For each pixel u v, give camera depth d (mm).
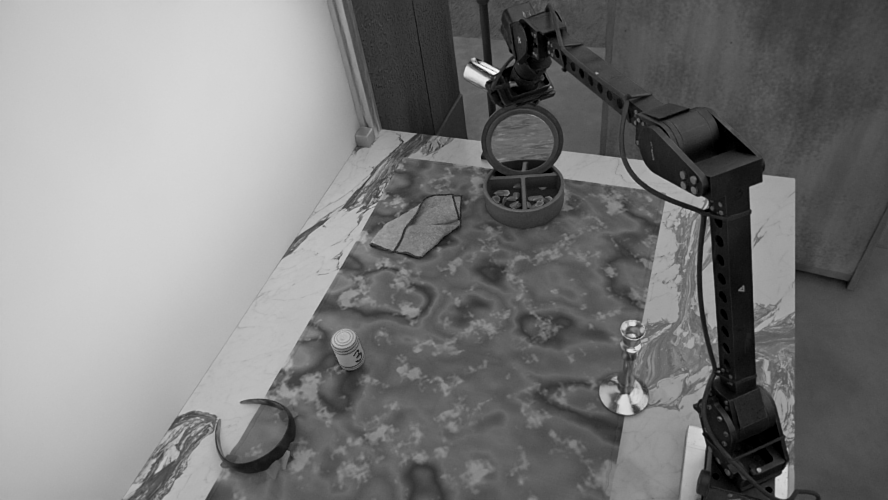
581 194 1498
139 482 1143
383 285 1383
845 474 1829
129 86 997
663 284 1298
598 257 1364
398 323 1310
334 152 1620
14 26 815
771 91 1877
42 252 904
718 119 799
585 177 1536
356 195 1591
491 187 1512
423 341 1273
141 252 1075
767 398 896
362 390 1214
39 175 880
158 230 1103
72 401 993
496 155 1475
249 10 1231
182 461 1160
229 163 1248
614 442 1088
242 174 1291
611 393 1132
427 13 2379
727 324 842
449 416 1157
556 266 1361
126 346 1078
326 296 1381
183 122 1117
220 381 1267
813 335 2138
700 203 1435
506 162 1482
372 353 1268
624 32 1941
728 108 1970
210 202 1215
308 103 1473
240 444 1168
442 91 2650
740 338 844
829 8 1660
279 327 1340
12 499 923
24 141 852
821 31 1706
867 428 1910
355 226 1517
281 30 1334
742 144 770
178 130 1109
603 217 1441
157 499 1117
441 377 1213
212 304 1269
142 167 1047
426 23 2386
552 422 1126
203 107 1157
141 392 1127
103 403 1051
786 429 1069
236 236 1305
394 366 1242
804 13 1693
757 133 1988
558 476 1060
